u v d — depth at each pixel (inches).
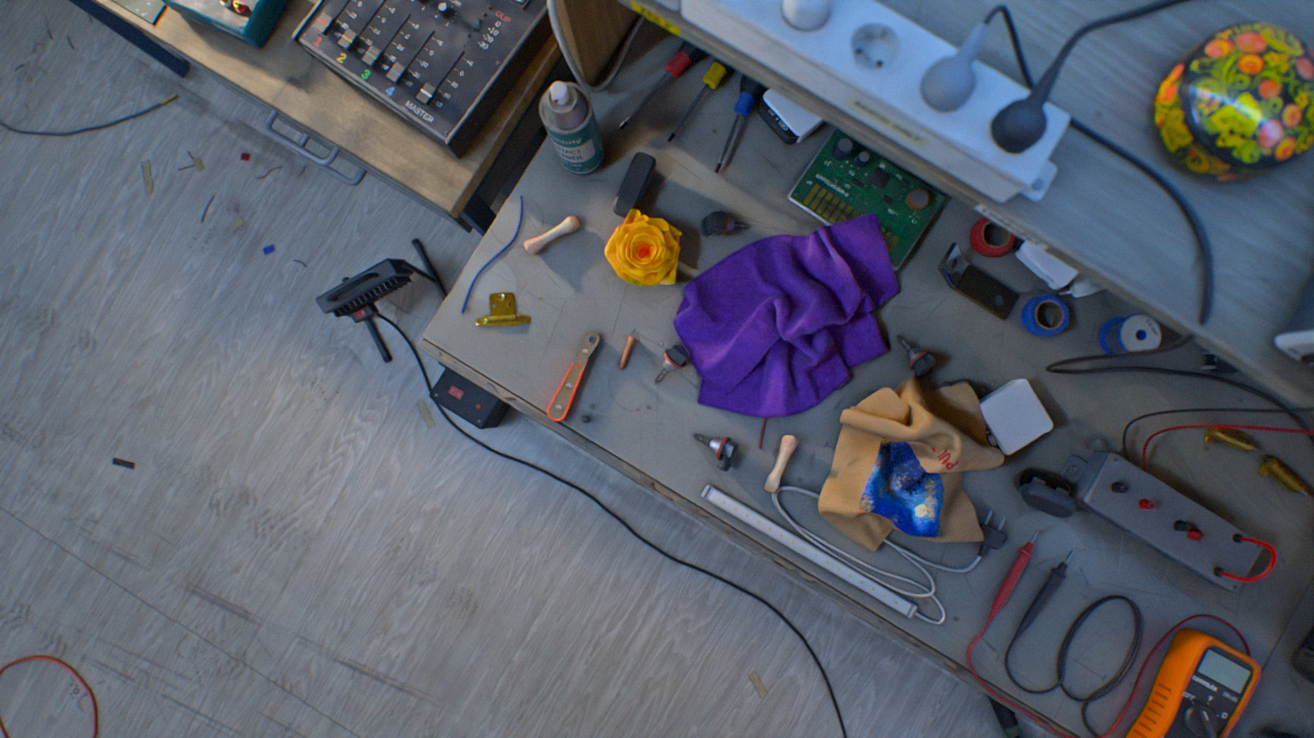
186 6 33.22
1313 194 22.19
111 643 65.14
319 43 32.82
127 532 65.50
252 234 66.40
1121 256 22.18
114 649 65.12
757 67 22.50
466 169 34.46
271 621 65.08
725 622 64.69
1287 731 33.12
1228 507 33.53
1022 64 21.65
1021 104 19.76
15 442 65.91
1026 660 33.36
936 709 64.23
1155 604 33.40
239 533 65.40
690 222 34.26
